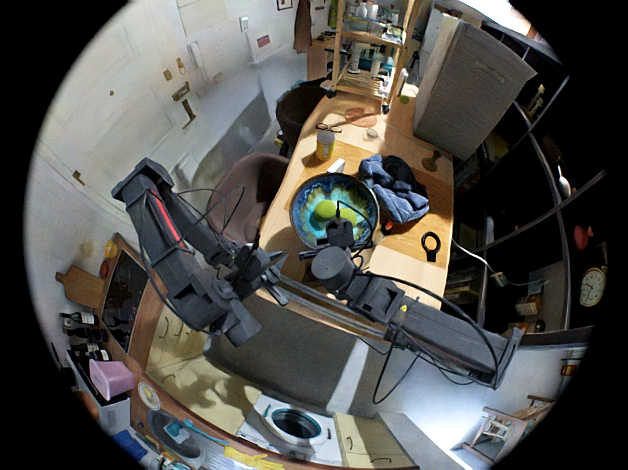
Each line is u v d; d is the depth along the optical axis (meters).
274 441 0.611
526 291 0.498
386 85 0.858
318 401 1.237
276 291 0.364
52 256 0.293
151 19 0.283
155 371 0.652
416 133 0.853
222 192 0.797
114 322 0.598
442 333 0.210
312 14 1.570
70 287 0.408
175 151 1.044
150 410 0.435
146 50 0.419
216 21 0.691
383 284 0.292
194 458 0.344
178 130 0.979
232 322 0.267
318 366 1.363
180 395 0.603
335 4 1.672
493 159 0.642
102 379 0.281
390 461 0.477
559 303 0.286
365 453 0.581
